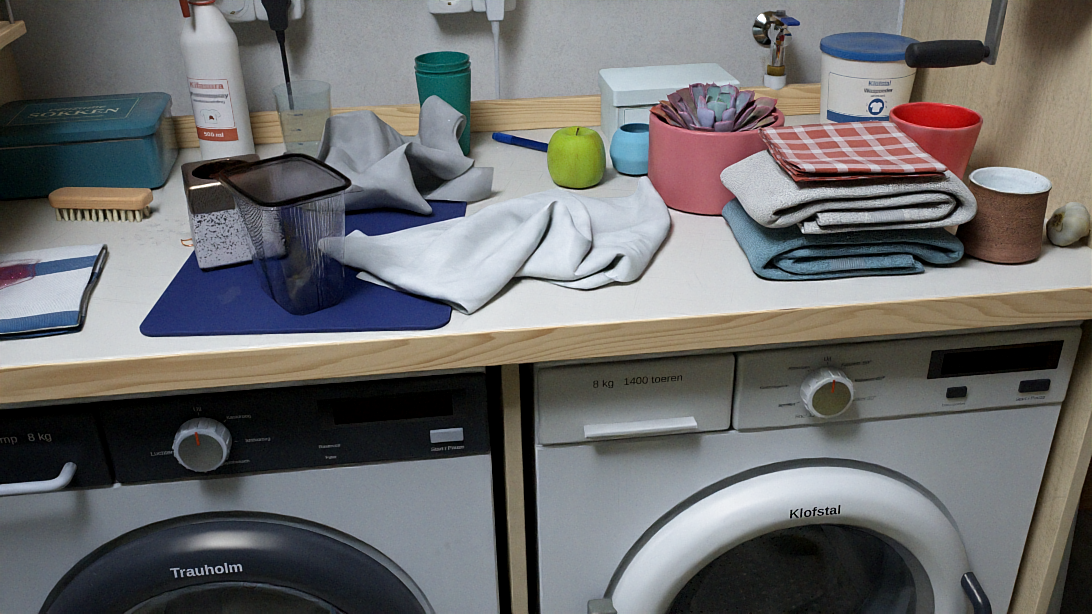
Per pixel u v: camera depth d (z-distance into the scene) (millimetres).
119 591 1024
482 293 971
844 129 1080
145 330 939
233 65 1303
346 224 1160
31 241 1142
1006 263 1045
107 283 1040
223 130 1329
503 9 1396
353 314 960
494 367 1186
